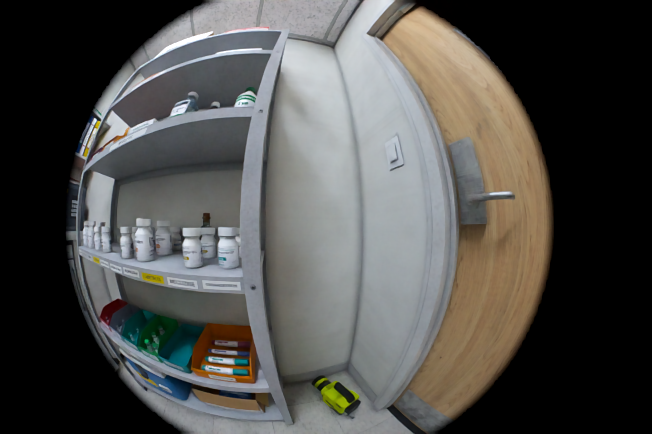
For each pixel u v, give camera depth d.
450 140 0.250
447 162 0.257
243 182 0.222
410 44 0.173
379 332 0.449
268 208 0.526
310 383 0.515
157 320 0.277
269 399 0.317
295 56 0.566
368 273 0.573
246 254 0.222
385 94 0.382
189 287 0.190
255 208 0.228
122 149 0.145
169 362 0.147
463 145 0.199
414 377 0.250
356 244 0.624
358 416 0.232
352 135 0.639
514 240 0.089
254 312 0.220
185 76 0.211
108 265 0.104
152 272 0.165
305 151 0.569
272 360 0.222
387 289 0.454
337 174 0.607
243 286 0.221
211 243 0.327
